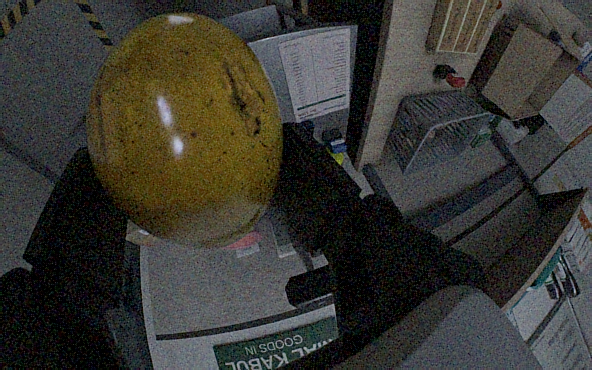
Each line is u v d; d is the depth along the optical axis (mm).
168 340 480
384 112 469
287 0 711
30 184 620
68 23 332
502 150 677
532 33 171
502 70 289
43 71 394
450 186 652
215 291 561
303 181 58
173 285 574
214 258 614
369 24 388
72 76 522
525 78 246
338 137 532
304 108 444
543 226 393
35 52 310
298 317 510
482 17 209
